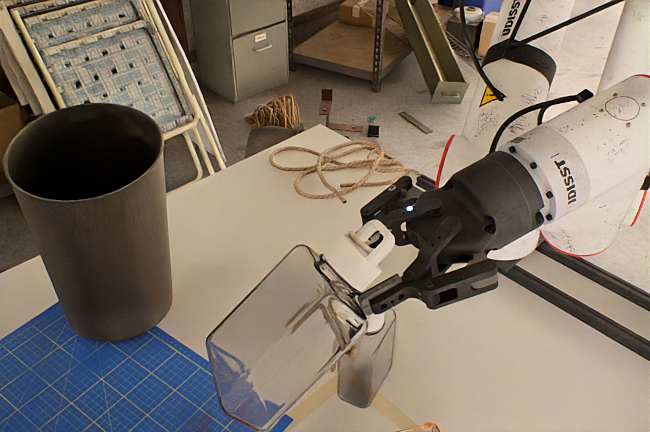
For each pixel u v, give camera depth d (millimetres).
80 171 983
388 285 484
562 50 4057
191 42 3870
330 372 917
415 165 2993
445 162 643
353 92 3596
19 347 951
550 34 670
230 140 3173
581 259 1083
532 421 854
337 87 3646
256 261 1108
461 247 493
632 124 512
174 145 3134
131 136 966
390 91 3606
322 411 864
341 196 1236
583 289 1054
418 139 3183
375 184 1285
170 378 905
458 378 909
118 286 869
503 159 511
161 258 920
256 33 3344
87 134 967
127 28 2480
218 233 1169
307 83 3687
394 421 852
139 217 821
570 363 931
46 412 861
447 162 642
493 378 909
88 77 2388
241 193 1271
